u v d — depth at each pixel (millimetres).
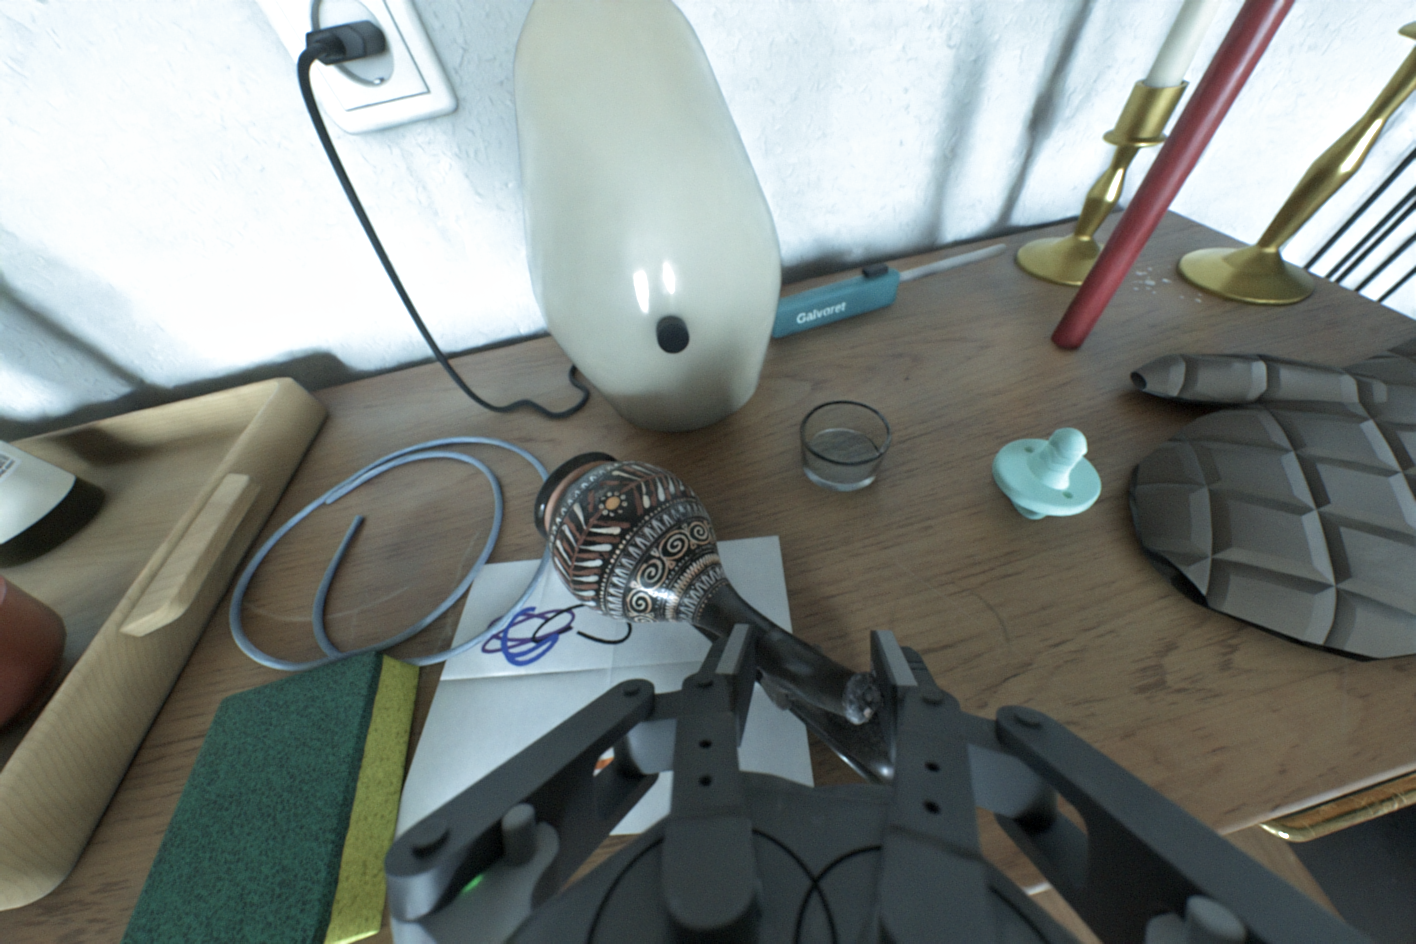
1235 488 189
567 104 157
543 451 293
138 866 168
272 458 294
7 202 259
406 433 324
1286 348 268
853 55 293
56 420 372
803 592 208
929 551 213
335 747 159
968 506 226
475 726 187
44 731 170
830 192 360
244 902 131
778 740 170
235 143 263
